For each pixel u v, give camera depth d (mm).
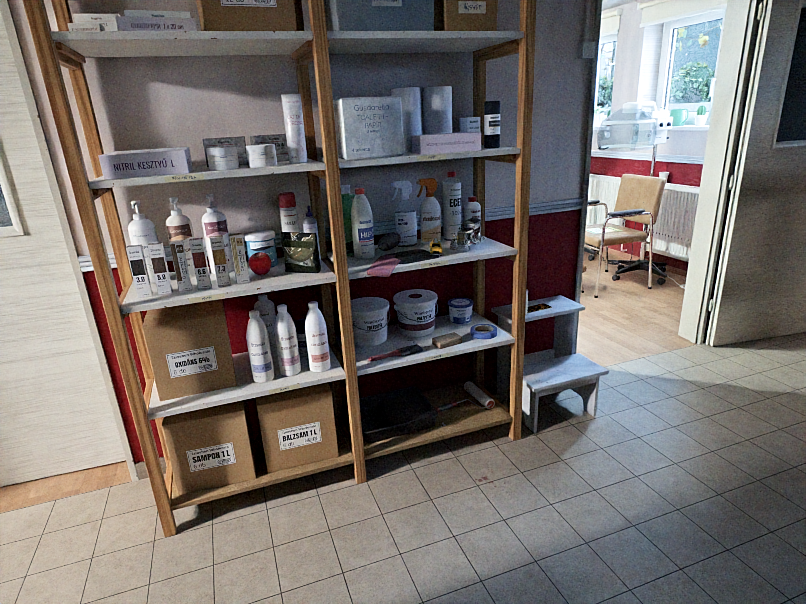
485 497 1974
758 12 2496
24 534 1916
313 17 1508
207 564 1740
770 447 2168
